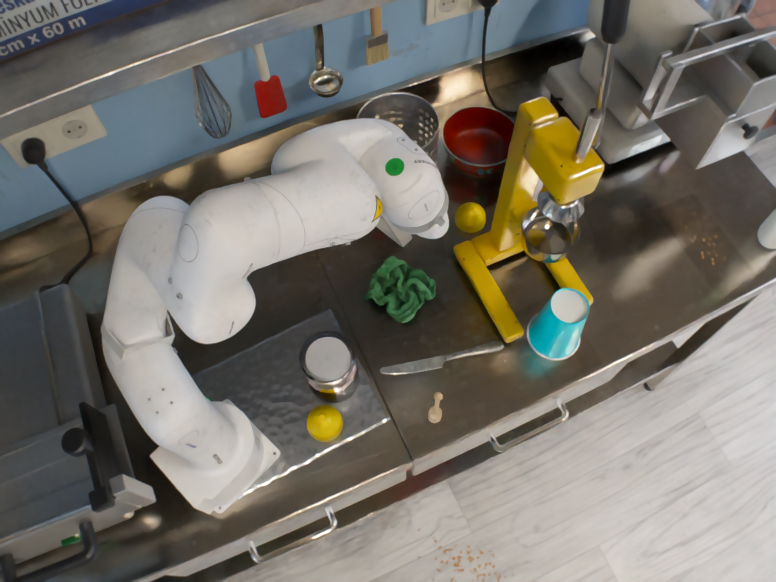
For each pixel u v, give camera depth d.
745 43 0.817
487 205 1.126
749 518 1.652
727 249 1.075
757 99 0.849
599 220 1.107
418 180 0.627
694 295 1.032
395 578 1.613
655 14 0.934
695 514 1.666
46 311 0.940
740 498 1.680
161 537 0.864
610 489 1.709
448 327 1.014
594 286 1.044
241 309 0.567
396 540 1.660
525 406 0.949
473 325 1.015
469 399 0.956
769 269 1.054
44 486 0.789
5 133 0.569
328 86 1.053
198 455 0.756
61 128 0.896
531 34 1.200
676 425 1.790
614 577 1.596
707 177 1.151
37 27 0.576
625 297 1.033
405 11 1.019
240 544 0.946
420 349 0.997
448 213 1.119
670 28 0.918
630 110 1.064
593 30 1.060
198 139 1.063
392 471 0.908
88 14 0.591
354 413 0.949
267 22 0.605
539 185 1.036
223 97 0.971
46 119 0.580
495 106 1.227
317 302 1.040
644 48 0.952
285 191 0.533
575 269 1.060
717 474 1.717
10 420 0.856
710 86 0.884
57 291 0.957
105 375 0.983
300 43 0.984
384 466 0.910
